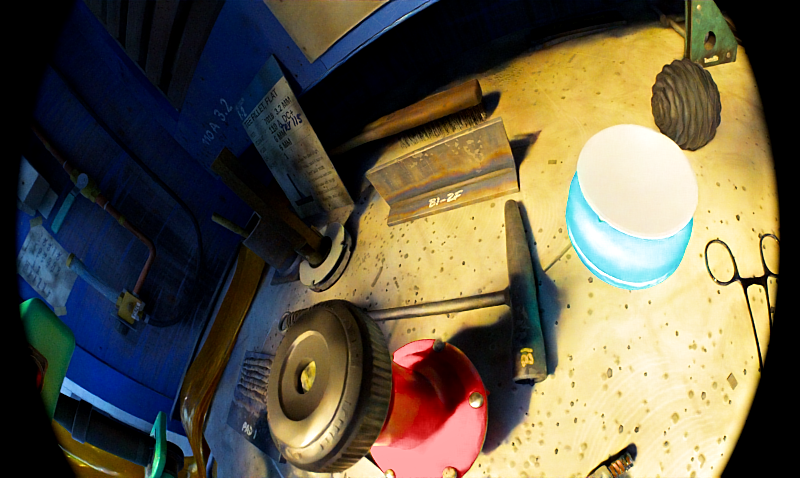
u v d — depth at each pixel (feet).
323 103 2.921
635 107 0.581
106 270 1.120
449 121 1.018
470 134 0.694
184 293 1.613
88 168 1.007
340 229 1.061
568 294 0.501
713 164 0.356
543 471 0.357
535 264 0.584
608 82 0.688
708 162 0.368
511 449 0.414
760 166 0.243
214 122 1.304
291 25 0.763
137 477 6.276
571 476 0.323
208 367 1.342
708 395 0.219
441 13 1.833
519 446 0.409
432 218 0.871
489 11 1.697
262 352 1.060
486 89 1.084
